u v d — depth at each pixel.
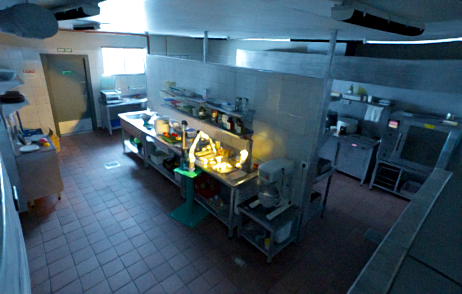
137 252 3.028
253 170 3.349
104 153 5.615
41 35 1.615
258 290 2.635
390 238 0.684
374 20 1.226
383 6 1.176
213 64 3.870
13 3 2.186
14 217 1.003
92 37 6.270
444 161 3.760
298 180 3.094
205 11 1.660
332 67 4.484
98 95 6.755
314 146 2.834
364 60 4.073
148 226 3.467
